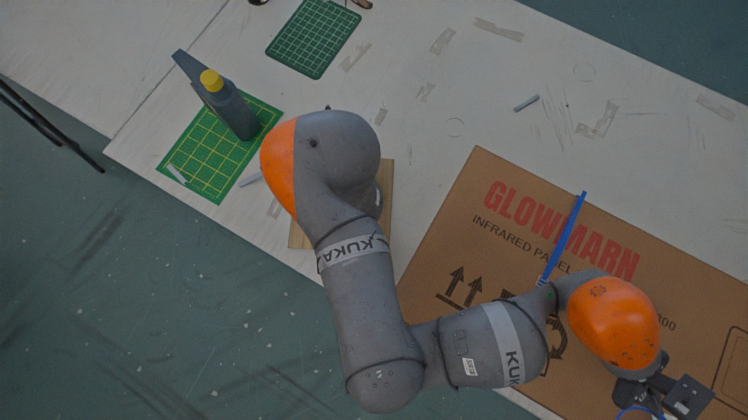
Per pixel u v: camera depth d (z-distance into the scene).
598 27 2.145
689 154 1.163
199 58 1.252
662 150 1.166
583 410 0.829
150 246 1.809
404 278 0.904
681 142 1.173
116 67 1.242
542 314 0.637
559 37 1.275
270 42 1.269
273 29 1.283
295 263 1.073
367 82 1.229
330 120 0.697
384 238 0.685
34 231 1.828
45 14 1.298
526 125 1.188
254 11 1.302
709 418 0.825
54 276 1.771
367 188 0.854
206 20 1.292
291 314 1.727
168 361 1.673
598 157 1.160
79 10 1.302
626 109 1.204
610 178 1.142
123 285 1.761
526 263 0.914
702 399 0.606
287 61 1.245
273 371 1.663
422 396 1.637
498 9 1.306
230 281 1.766
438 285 0.900
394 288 0.628
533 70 1.241
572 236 0.932
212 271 1.778
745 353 0.860
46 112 1.998
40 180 1.897
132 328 1.710
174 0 1.314
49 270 1.779
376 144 0.745
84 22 1.289
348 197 0.863
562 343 0.865
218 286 1.760
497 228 0.937
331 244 0.643
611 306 0.568
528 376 0.581
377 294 0.594
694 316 0.883
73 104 1.206
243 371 1.663
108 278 1.769
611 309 0.567
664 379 0.650
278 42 1.265
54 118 1.989
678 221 1.106
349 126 0.702
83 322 1.717
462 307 0.887
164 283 1.763
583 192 0.962
